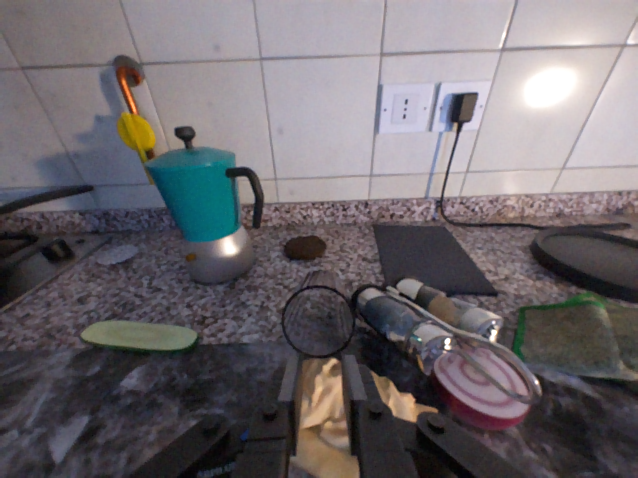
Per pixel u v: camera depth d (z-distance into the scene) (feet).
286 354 0.843
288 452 0.269
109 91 1.344
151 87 1.337
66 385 0.773
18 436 0.655
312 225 1.728
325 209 1.672
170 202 0.984
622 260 1.168
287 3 1.167
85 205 1.695
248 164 1.563
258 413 0.269
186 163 0.900
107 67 1.288
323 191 1.666
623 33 1.244
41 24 1.194
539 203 1.671
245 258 1.234
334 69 1.306
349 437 0.307
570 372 0.720
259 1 1.162
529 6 1.184
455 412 0.600
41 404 0.725
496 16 1.202
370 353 0.835
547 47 1.274
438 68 1.310
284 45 1.250
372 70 1.311
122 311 1.054
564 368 0.725
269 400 0.314
